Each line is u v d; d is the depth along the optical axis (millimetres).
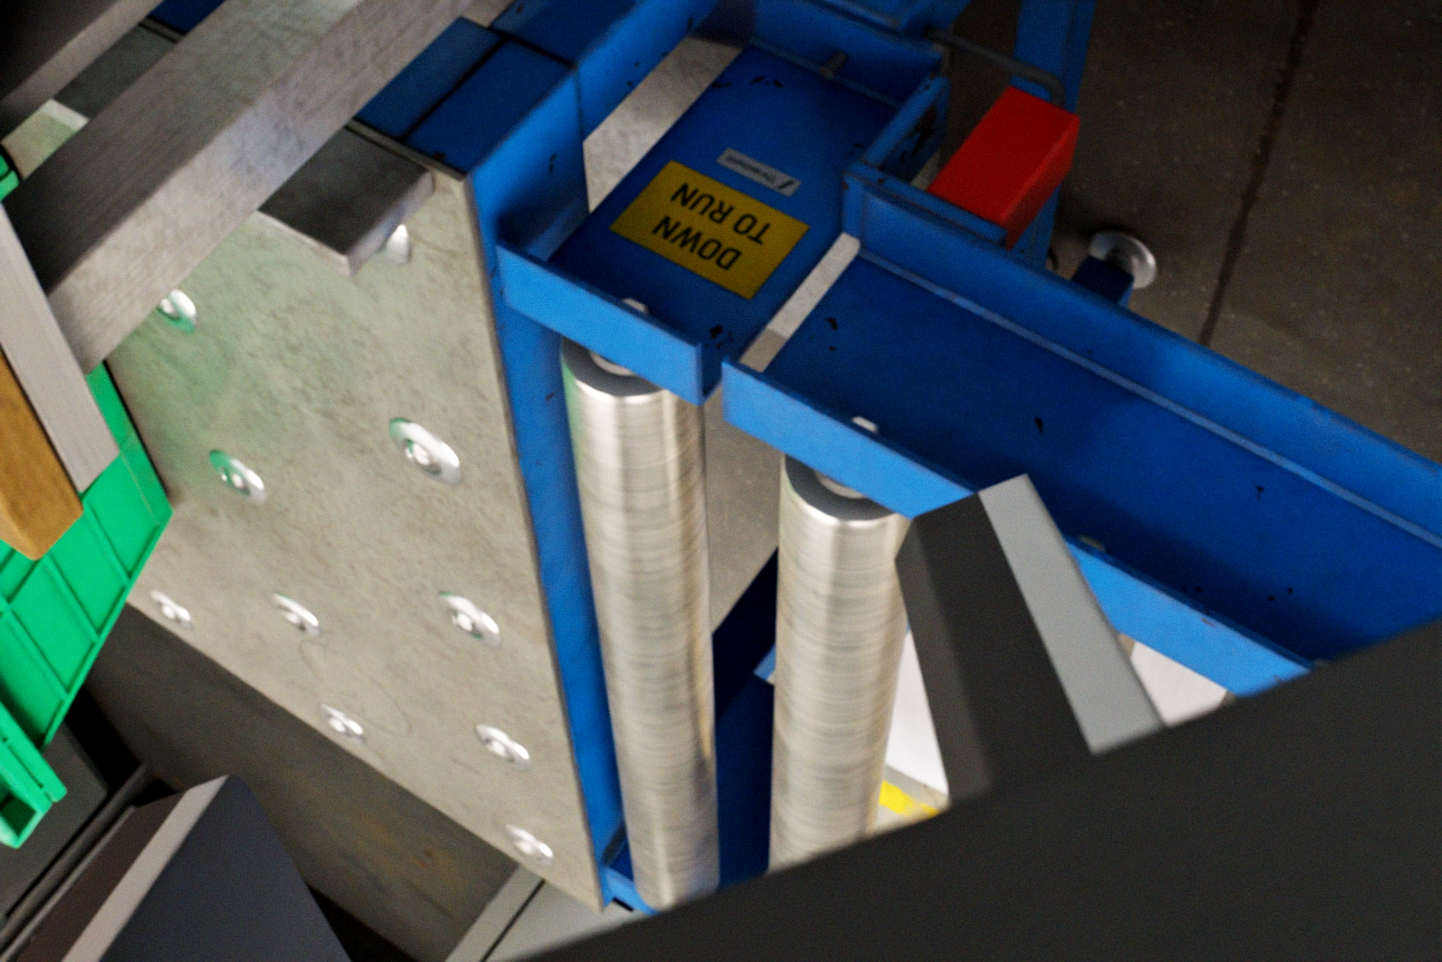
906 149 645
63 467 485
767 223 657
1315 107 1155
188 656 4064
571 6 643
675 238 654
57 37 509
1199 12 1155
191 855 103
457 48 629
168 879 99
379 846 4343
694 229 656
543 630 846
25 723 962
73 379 473
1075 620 82
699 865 1002
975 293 630
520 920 3083
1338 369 1319
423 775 1160
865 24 669
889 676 710
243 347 807
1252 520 586
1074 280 1326
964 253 617
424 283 661
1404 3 1055
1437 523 575
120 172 500
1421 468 561
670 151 678
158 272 514
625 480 673
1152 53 1204
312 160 601
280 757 4262
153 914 96
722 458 1959
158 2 531
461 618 887
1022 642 82
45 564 931
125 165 502
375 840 4320
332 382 777
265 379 820
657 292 641
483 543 811
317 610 1031
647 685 810
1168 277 1356
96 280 492
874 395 616
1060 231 1389
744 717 1139
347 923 5251
